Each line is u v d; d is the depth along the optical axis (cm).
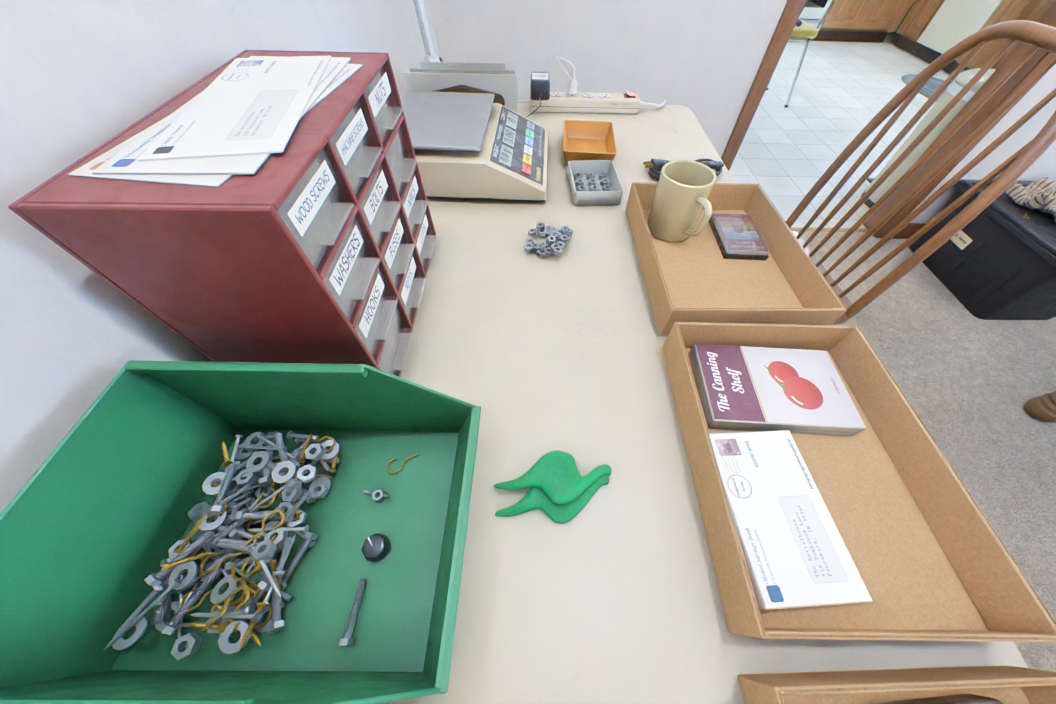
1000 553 28.2
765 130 257.4
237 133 26.1
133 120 30.4
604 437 38.3
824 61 353.4
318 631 28.0
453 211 62.2
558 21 116.0
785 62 349.0
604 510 34.0
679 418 39.5
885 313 153.0
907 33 369.4
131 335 30.4
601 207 63.9
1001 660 28.1
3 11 22.9
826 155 236.7
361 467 35.5
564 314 48.6
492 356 44.3
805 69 338.0
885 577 30.9
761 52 122.6
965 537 30.5
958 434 120.7
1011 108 135.6
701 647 28.2
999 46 171.4
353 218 31.2
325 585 29.7
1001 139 64.0
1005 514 105.6
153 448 29.0
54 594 23.2
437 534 32.1
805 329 41.7
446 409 33.4
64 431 26.1
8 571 21.1
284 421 35.9
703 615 29.4
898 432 36.3
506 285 51.7
